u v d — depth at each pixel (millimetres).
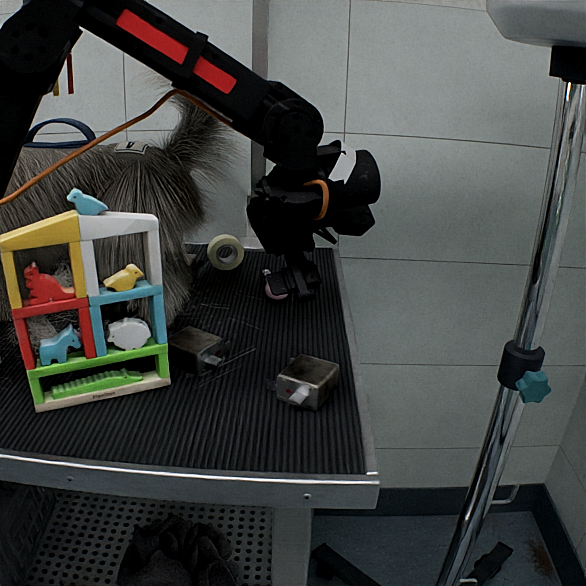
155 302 510
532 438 1238
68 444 459
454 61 885
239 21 873
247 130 494
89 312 483
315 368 536
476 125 932
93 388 517
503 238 1023
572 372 1152
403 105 925
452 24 856
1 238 428
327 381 524
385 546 1261
